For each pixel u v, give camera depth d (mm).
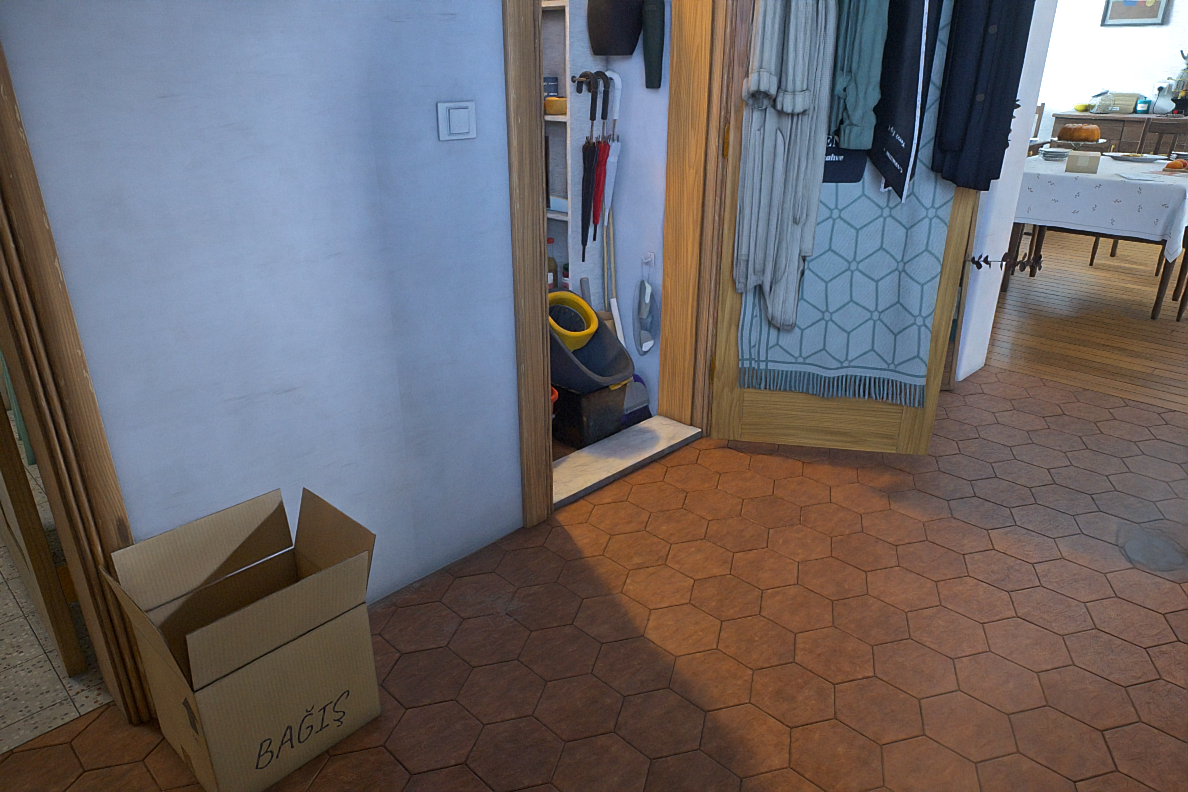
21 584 2133
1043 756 1606
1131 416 3120
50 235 1327
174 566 1588
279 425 1740
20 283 1320
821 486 2614
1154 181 3756
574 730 1669
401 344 1907
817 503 2516
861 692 1769
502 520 2325
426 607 2042
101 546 1530
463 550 2246
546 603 2057
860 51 2063
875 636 1939
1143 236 3769
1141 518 2432
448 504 2157
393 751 1619
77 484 1467
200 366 1584
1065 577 2158
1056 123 6556
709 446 2883
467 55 1818
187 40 1410
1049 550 2275
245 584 1707
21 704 1737
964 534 2352
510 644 1914
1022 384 3427
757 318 2649
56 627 1747
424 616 2009
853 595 2086
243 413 1674
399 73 1712
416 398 1983
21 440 2931
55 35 1276
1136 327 4141
